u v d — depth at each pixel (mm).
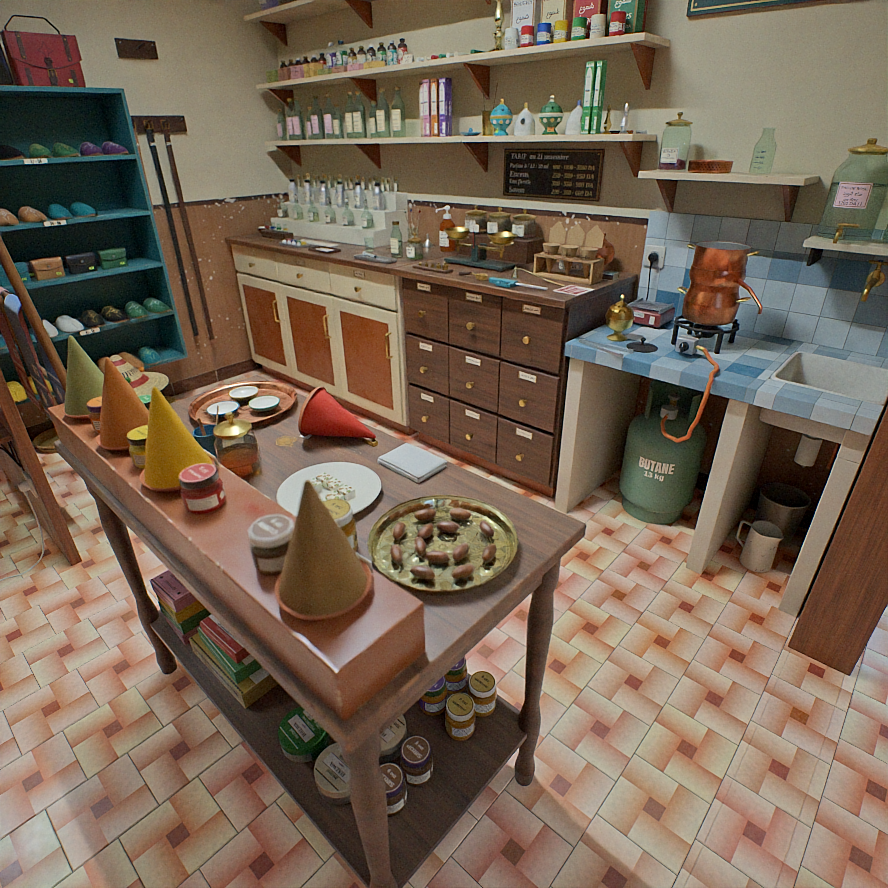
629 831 1260
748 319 2079
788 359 1823
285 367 3495
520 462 2414
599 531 2237
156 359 3044
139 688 1614
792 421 1686
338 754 1159
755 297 1711
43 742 1467
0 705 1563
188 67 2958
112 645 1755
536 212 2527
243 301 3549
